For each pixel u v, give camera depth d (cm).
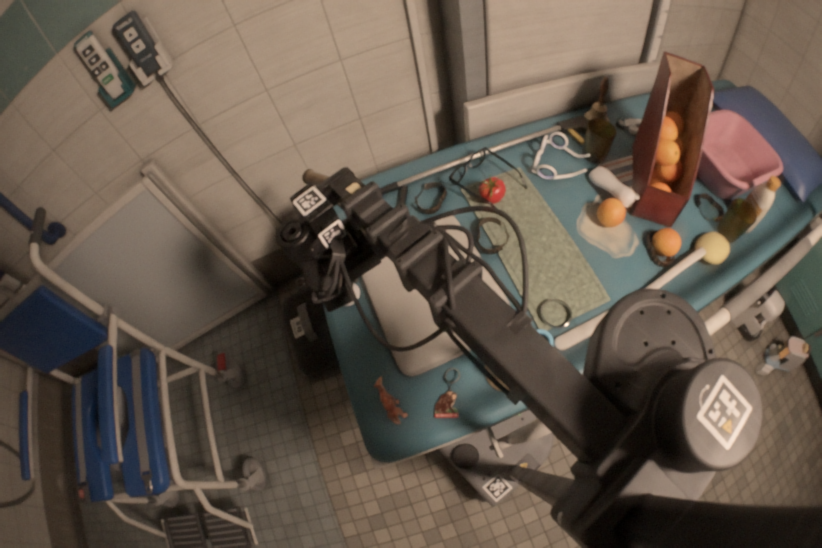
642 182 72.1
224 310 139.9
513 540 93.6
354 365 72.3
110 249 87.8
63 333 63.5
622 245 75.3
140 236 91.9
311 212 38.7
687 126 68.2
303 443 117.8
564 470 101.6
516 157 91.3
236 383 123.7
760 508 8.0
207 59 66.3
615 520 18.6
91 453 70.8
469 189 87.8
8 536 56.8
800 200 68.8
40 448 106.6
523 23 74.8
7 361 104.9
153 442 71.3
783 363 93.4
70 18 39.1
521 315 30.5
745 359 103.0
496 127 97.3
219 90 74.4
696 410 18.8
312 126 95.1
